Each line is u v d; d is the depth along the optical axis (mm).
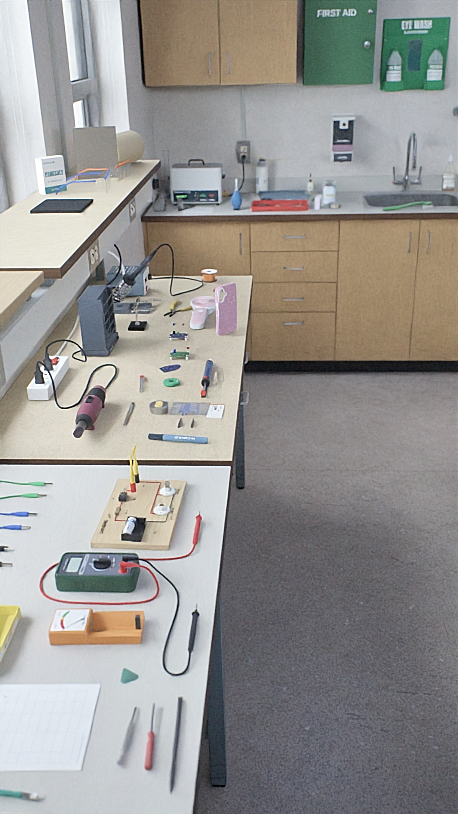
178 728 1012
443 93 4182
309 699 2224
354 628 2482
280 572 2747
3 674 1111
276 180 4404
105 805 919
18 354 1347
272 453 3527
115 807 916
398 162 4345
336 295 4102
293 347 4220
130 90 3661
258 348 4234
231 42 3845
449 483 3261
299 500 3167
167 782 945
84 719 1033
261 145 4345
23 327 1373
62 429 1801
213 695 1835
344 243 3963
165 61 3898
